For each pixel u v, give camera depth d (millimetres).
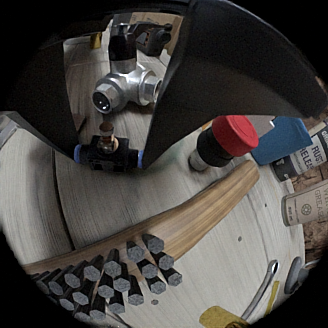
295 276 96
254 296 79
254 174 119
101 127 53
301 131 91
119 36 58
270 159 150
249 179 111
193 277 77
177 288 69
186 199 104
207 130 92
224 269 88
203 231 74
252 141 68
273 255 117
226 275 86
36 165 66
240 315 62
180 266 79
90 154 65
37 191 60
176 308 59
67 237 60
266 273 100
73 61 125
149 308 54
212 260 89
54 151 81
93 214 74
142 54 198
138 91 94
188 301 65
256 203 138
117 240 56
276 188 178
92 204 76
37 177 63
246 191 104
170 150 118
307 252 162
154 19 221
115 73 87
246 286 84
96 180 84
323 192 88
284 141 118
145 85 95
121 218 80
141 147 108
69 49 138
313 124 148
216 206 84
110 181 88
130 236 59
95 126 99
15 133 60
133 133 111
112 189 86
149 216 88
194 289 72
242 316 59
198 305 65
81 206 72
